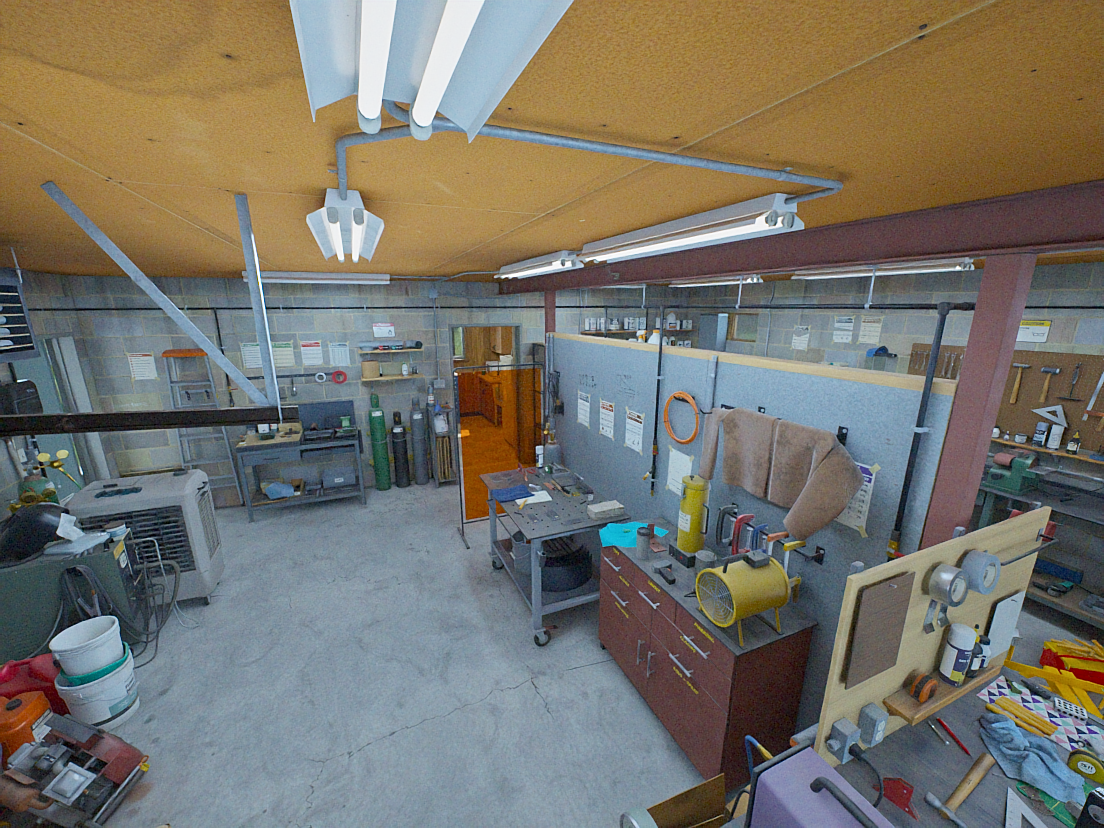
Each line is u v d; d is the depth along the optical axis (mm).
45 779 1998
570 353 4163
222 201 1398
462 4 371
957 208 1467
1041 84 665
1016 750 1428
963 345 4077
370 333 5584
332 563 4196
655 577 2415
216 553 3714
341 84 553
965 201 1412
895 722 1511
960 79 653
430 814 2107
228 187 1237
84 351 4528
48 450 4436
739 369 2338
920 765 1411
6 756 2239
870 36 552
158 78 646
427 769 2316
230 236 2080
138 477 3458
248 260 1359
